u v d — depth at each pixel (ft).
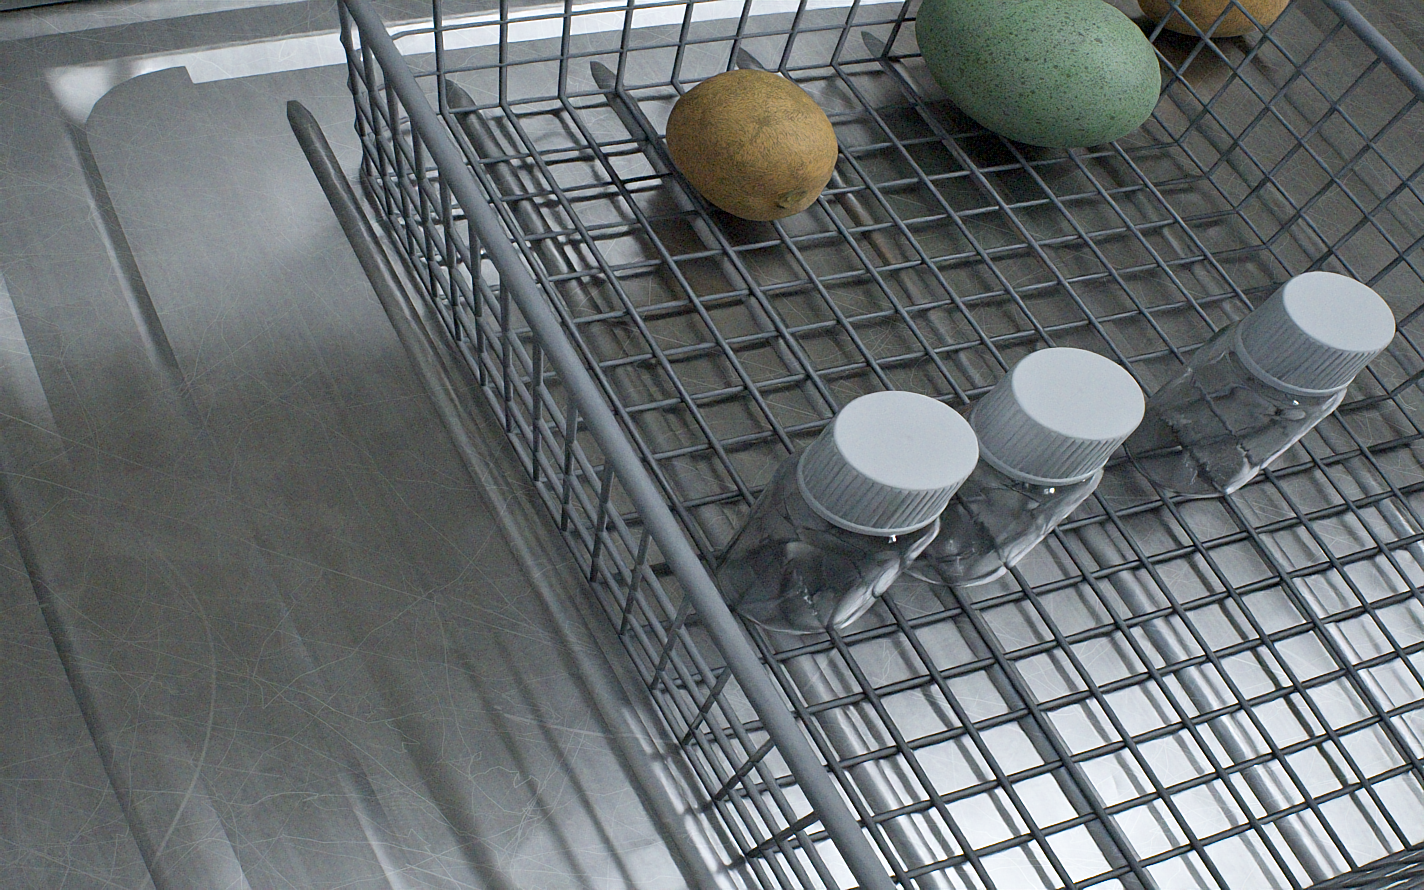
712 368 1.576
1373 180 1.909
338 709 1.302
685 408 1.544
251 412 1.441
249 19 1.700
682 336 1.591
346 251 1.575
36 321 1.442
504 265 1.227
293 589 1.354
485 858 1.255
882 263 1.691
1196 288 1.757
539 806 1.288
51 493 1.346
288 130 1.648
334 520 1.397
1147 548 1.552
